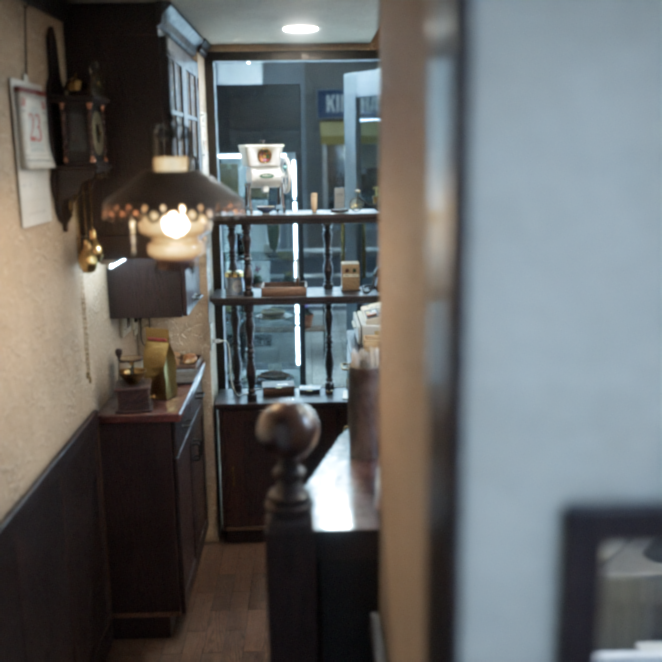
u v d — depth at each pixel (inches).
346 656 73.59
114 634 128.20
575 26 26.68
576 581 29.92
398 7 45.27
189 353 148.07
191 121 134.69
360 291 153.93
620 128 27.35
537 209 27.80
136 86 110.50
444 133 28.66
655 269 28.31
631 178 27.69
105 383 127.96
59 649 101.51
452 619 30.21
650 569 80.95
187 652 124.75
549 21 26.63
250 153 145.12
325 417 154.78
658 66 27.00
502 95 27.04
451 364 28.61
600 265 28.23
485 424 29.24
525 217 27.84
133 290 130.48
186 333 151.89
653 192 27.80
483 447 29.40
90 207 113.44
